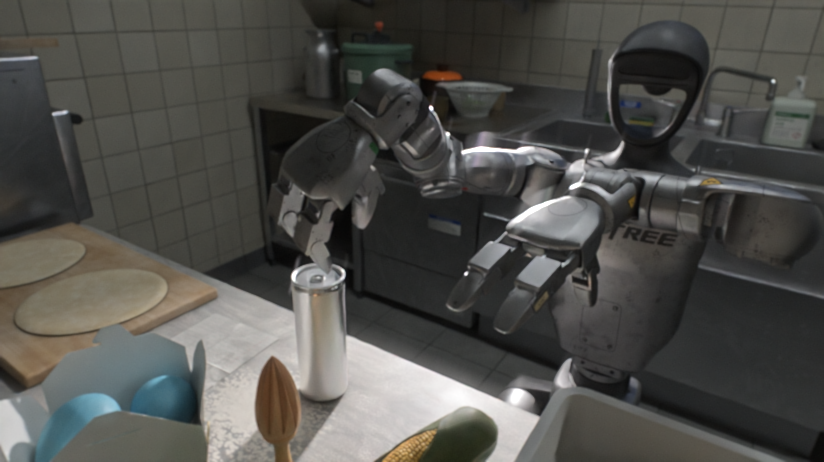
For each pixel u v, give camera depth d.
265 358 0.705
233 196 2.648
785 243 0.484
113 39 2.000
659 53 0.620
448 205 2.149
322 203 0.503
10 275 0.846
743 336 1.665
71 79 1.913
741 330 1.662
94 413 0.455
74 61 1.907
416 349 2.240
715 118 2.104
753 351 1.663
